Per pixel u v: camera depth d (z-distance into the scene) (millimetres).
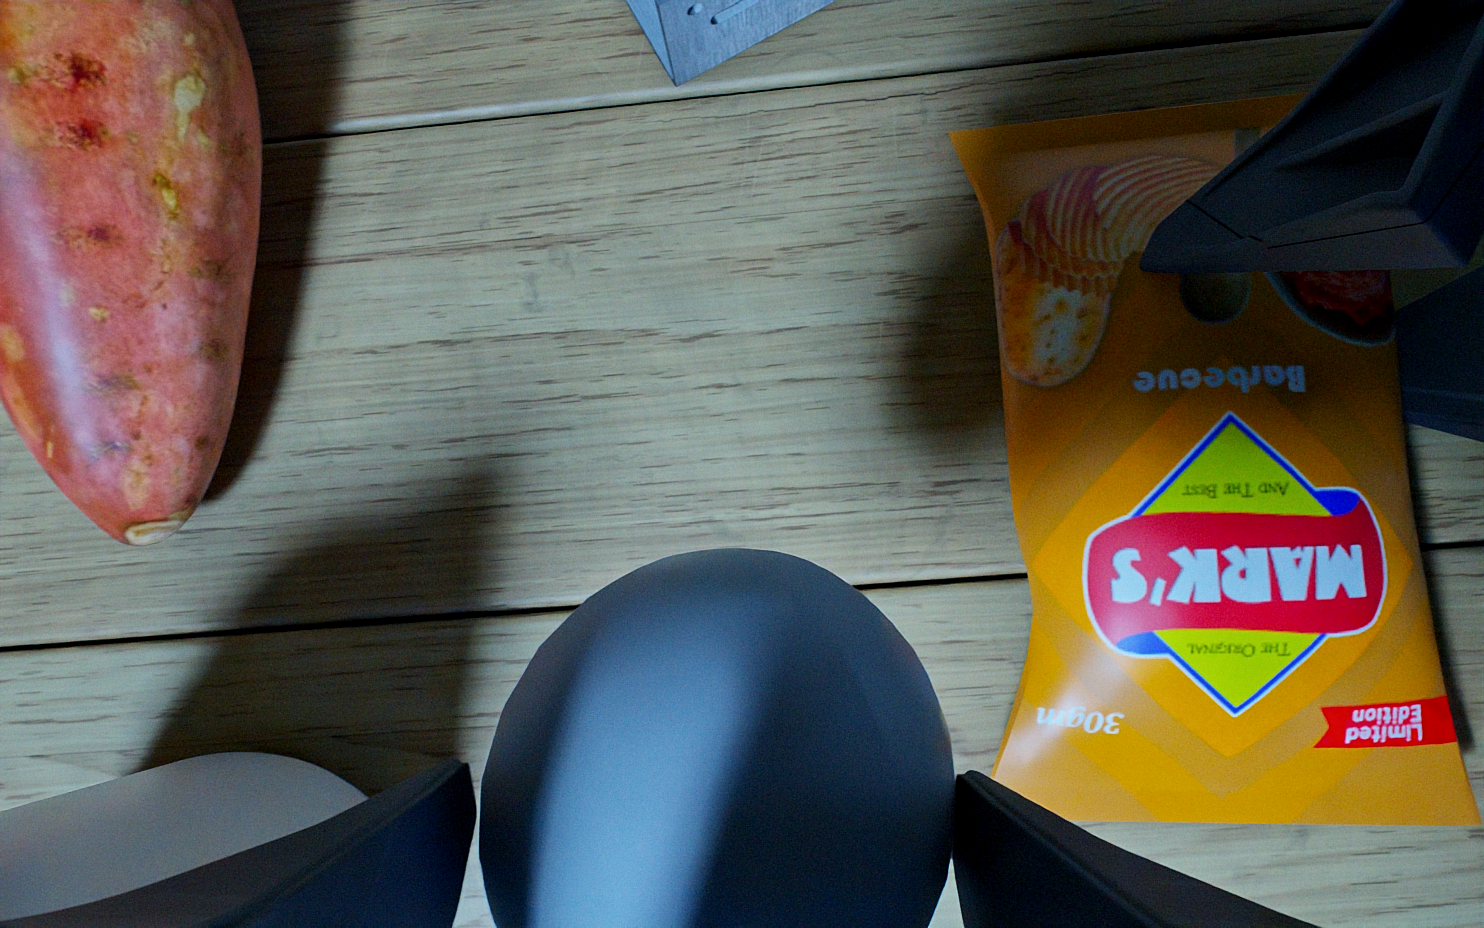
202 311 292
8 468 338
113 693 325
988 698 304
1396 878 290
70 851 206
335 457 330
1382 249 210
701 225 330
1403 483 272
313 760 317
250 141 306
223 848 236
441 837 134
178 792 250
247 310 315
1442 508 301
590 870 125
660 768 122
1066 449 273
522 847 131
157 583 329
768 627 126
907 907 131
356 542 325
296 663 322
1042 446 277
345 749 317
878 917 127
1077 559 271
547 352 329
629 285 330
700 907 121
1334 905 290
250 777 275
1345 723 265
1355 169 228
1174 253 261
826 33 336
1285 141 248
